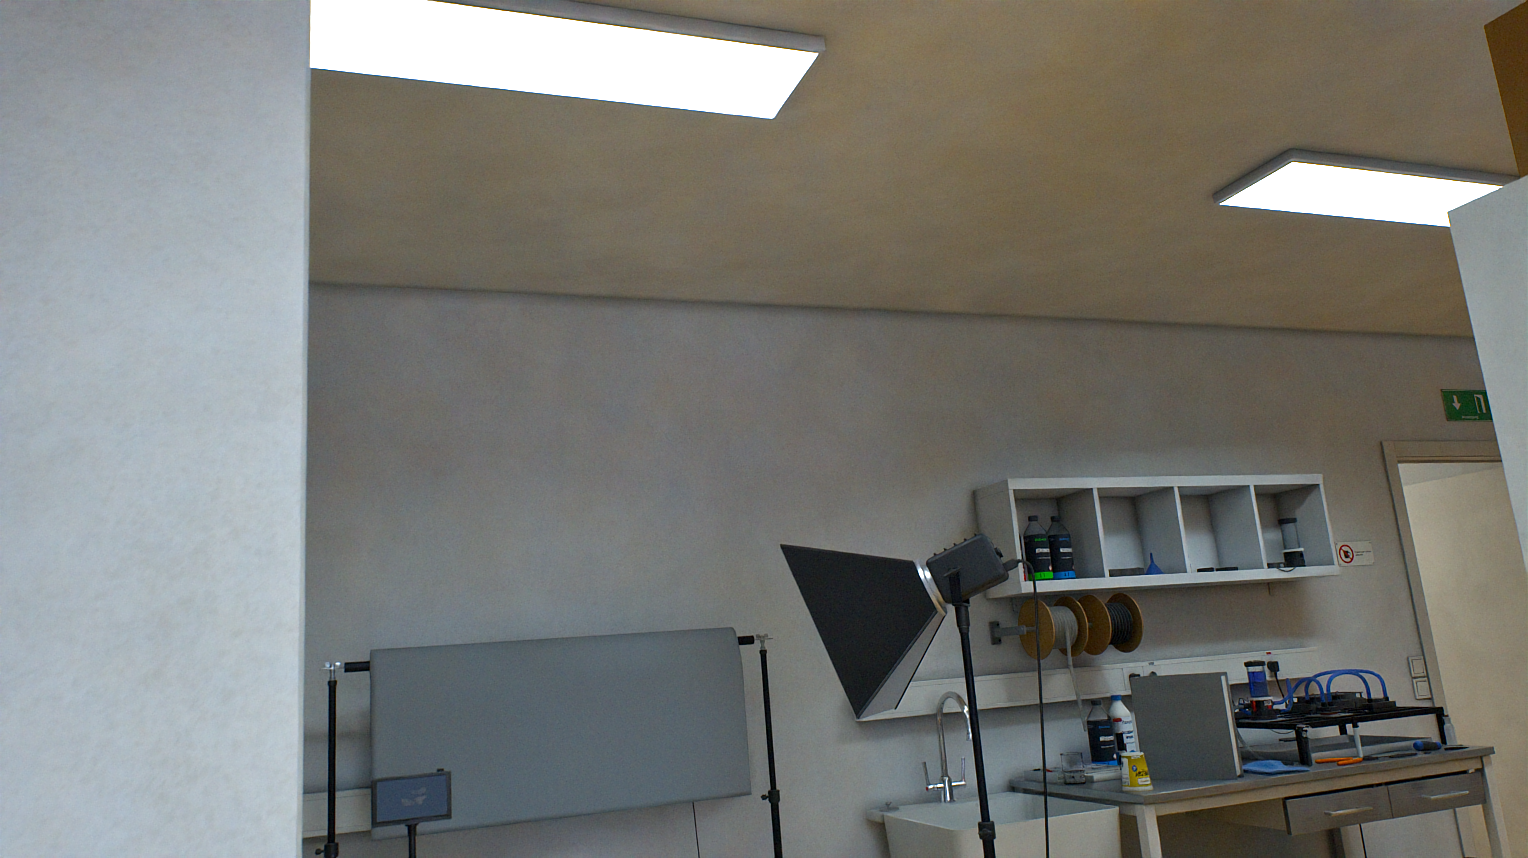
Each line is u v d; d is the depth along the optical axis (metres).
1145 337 4.403
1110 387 4.286
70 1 0.994
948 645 3.793
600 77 2.249
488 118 2.444
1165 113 2.667
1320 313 4.485
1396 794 3.436
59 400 0.919
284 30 1.056
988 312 4.128
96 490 0.913
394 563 3.229
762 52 2.204
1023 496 3.952
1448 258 3.918
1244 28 2.318
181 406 0.950
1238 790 3.222
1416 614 4.558
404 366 3.367
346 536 3.200
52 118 0.966
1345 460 4.628
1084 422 4.205
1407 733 4.411
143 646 0.900
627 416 3.578
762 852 3.411
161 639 0.905
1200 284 3.993
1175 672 4.018
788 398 3.794
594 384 3.564
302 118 1.043
